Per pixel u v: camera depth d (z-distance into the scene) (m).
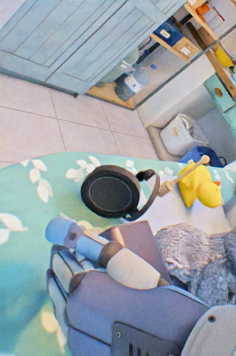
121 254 0.188
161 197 0.504
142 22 1.811
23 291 0.252
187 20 2.690
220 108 2.386
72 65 1.849
